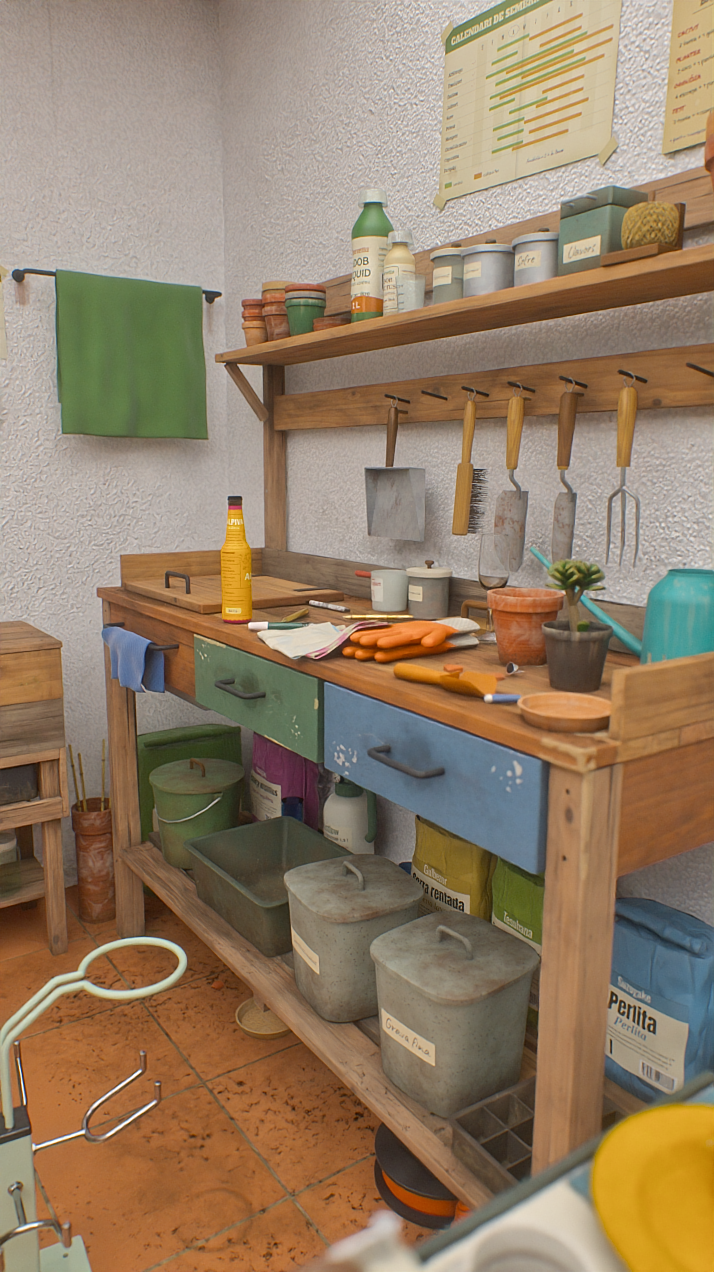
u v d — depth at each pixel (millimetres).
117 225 2333
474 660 1341
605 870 962
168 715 2621
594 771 927
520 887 1487
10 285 2210
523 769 983
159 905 2422
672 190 1302
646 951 1289
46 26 2169
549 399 1511
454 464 1795
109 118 2282
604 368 1411
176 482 2529
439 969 1292
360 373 2029
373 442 2012
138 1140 1580
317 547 2251
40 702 2042
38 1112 1647
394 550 1986
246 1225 1404
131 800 2188
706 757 1042
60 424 2327
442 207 1746
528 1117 1235
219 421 2574
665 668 967
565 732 980
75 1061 1788
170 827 2052
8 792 2055
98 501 2411
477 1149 1159
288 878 1575
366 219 1716
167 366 2373
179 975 1216
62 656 2420
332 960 1470
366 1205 1443
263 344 1994
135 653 1803
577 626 1139
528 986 1317
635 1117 602
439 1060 1261
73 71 2217
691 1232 527
